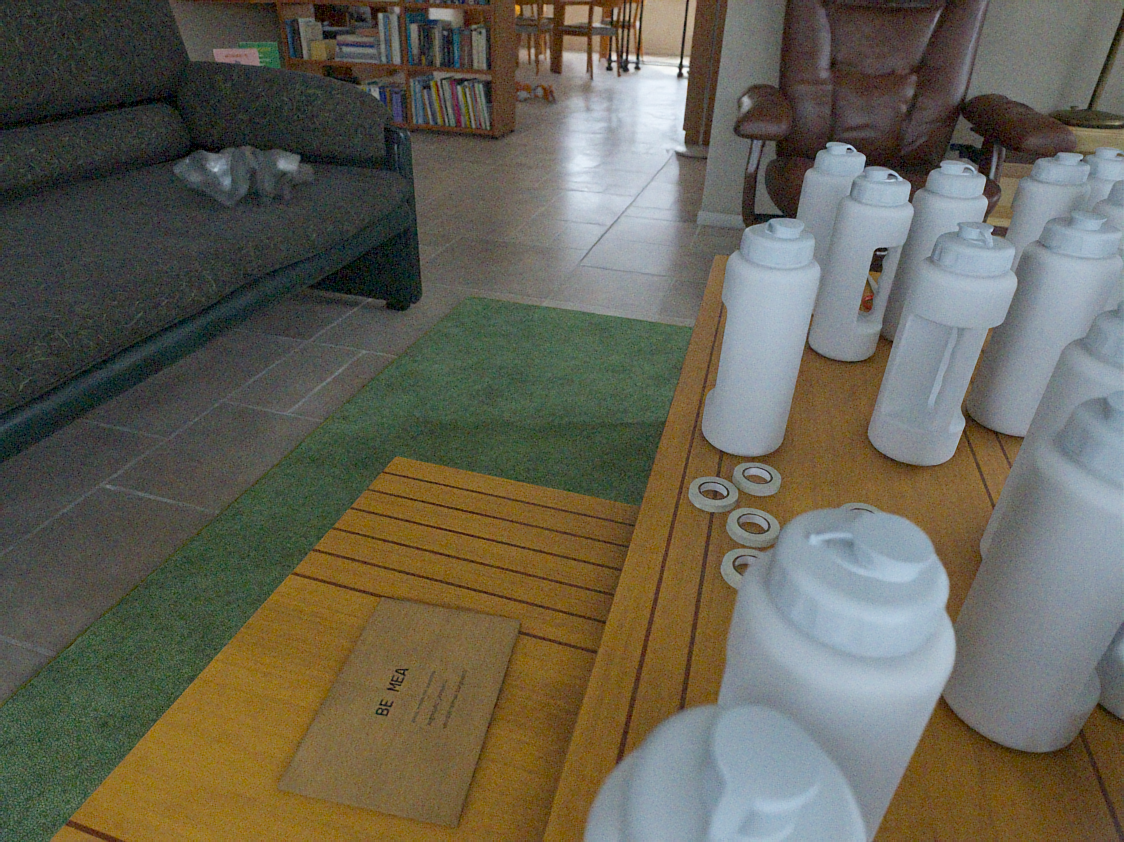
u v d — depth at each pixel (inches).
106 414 60.47
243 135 71.66
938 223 36.58
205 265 48.19
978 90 94.64
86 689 36.78
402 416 60.54
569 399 63.60
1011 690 17.89
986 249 25.67
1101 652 16.53
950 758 18.62
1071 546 15.70
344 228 60.84
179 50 70.95
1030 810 17.48
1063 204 39.30
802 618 11.25
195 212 56.66
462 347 72.17
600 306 83.47
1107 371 19.91
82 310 40.60
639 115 208.19
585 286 88.88
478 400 63.19
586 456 56.05
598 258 98.14
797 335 27.46
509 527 28.55
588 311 82.08
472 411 61.45
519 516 29.15
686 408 33.79
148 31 67.17
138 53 66.08
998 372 31.54
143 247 49.19
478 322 77.24
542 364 69.52
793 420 33.09
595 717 19.40
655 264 96.59
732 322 27.75
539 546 27.62
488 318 77.99
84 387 40.75
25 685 36.93
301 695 21.63
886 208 34.21
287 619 24.18
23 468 53.63
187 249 49.18
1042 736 18.15
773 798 7.55
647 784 8.13
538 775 19.63
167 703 36.11
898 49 84.89
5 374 35.84
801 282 26.18
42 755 33.54
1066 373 20.95
